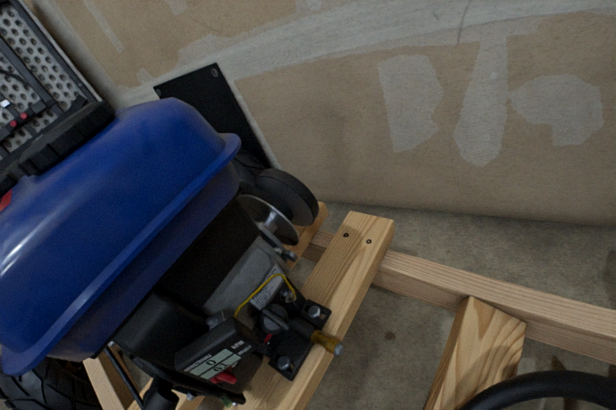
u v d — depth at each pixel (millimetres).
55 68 949
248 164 896
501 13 405
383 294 706
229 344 205
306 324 352
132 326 189
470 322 338
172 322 206
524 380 223
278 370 337
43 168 147
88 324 139
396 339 614
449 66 513
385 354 599
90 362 513
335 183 948
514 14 397
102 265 139
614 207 541
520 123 526
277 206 395
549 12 369
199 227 192
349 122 729
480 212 754
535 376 217
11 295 108
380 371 577
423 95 583
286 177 384
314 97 716
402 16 483
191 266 221
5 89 854
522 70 454
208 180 175
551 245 618
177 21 706
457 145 635
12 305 108
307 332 342
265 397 327
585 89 419
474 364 308
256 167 912
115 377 495
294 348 351
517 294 335
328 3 521
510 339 321
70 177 132
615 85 388
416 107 612
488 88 508
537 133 522
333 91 677
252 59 706
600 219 581
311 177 982
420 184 781
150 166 155
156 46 813
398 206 894
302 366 341
